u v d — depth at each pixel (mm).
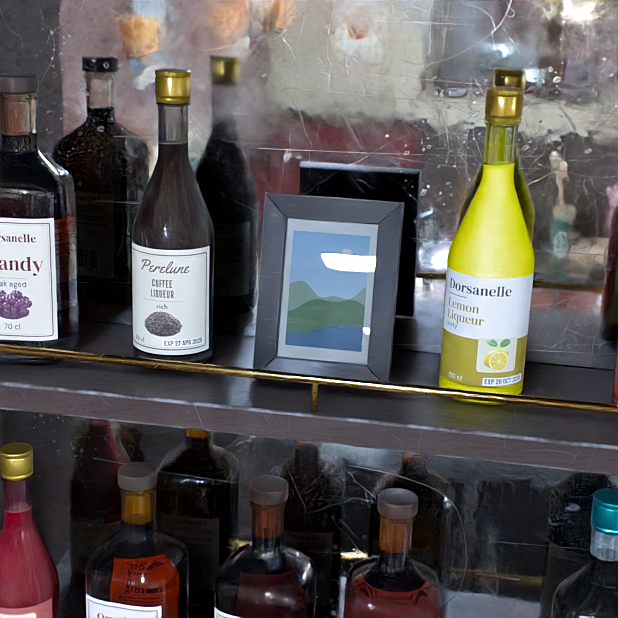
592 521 997
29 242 983
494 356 951
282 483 1050
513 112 914
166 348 1008
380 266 978
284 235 992
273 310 996
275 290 994
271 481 1053
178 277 989
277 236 992
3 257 987
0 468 1079
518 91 910
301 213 987
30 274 991
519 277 936
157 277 990
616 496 992
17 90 972
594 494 995
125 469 1067
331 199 982
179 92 965
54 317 1008
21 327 1005
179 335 1005
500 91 909
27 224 978
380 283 978
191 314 1004
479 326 944
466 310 946
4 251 986
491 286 933
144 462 1083
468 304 944
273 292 995
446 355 973
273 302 995
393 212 973
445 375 977
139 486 1054
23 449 1078
